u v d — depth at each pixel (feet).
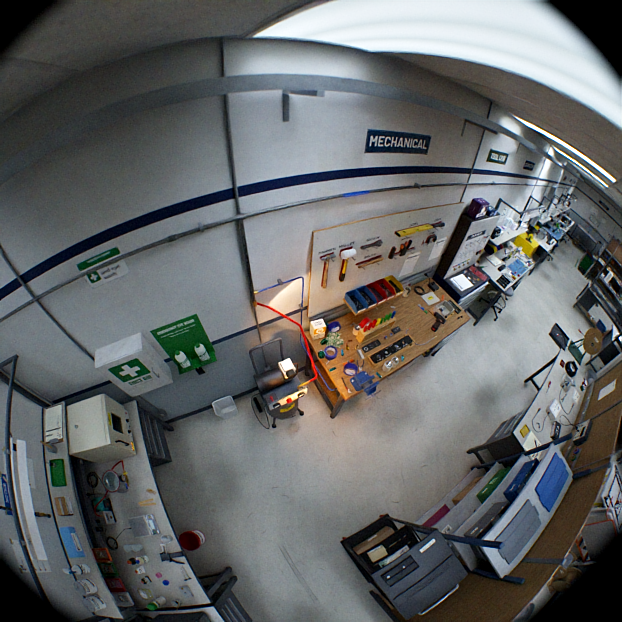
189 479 6.763
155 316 4.480
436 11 0.590
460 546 3.196
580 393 5.364
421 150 4.455
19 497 1.190
